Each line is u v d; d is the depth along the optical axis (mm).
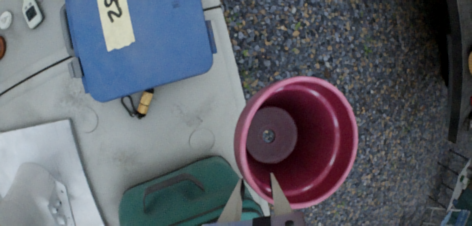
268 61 1348
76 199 513
